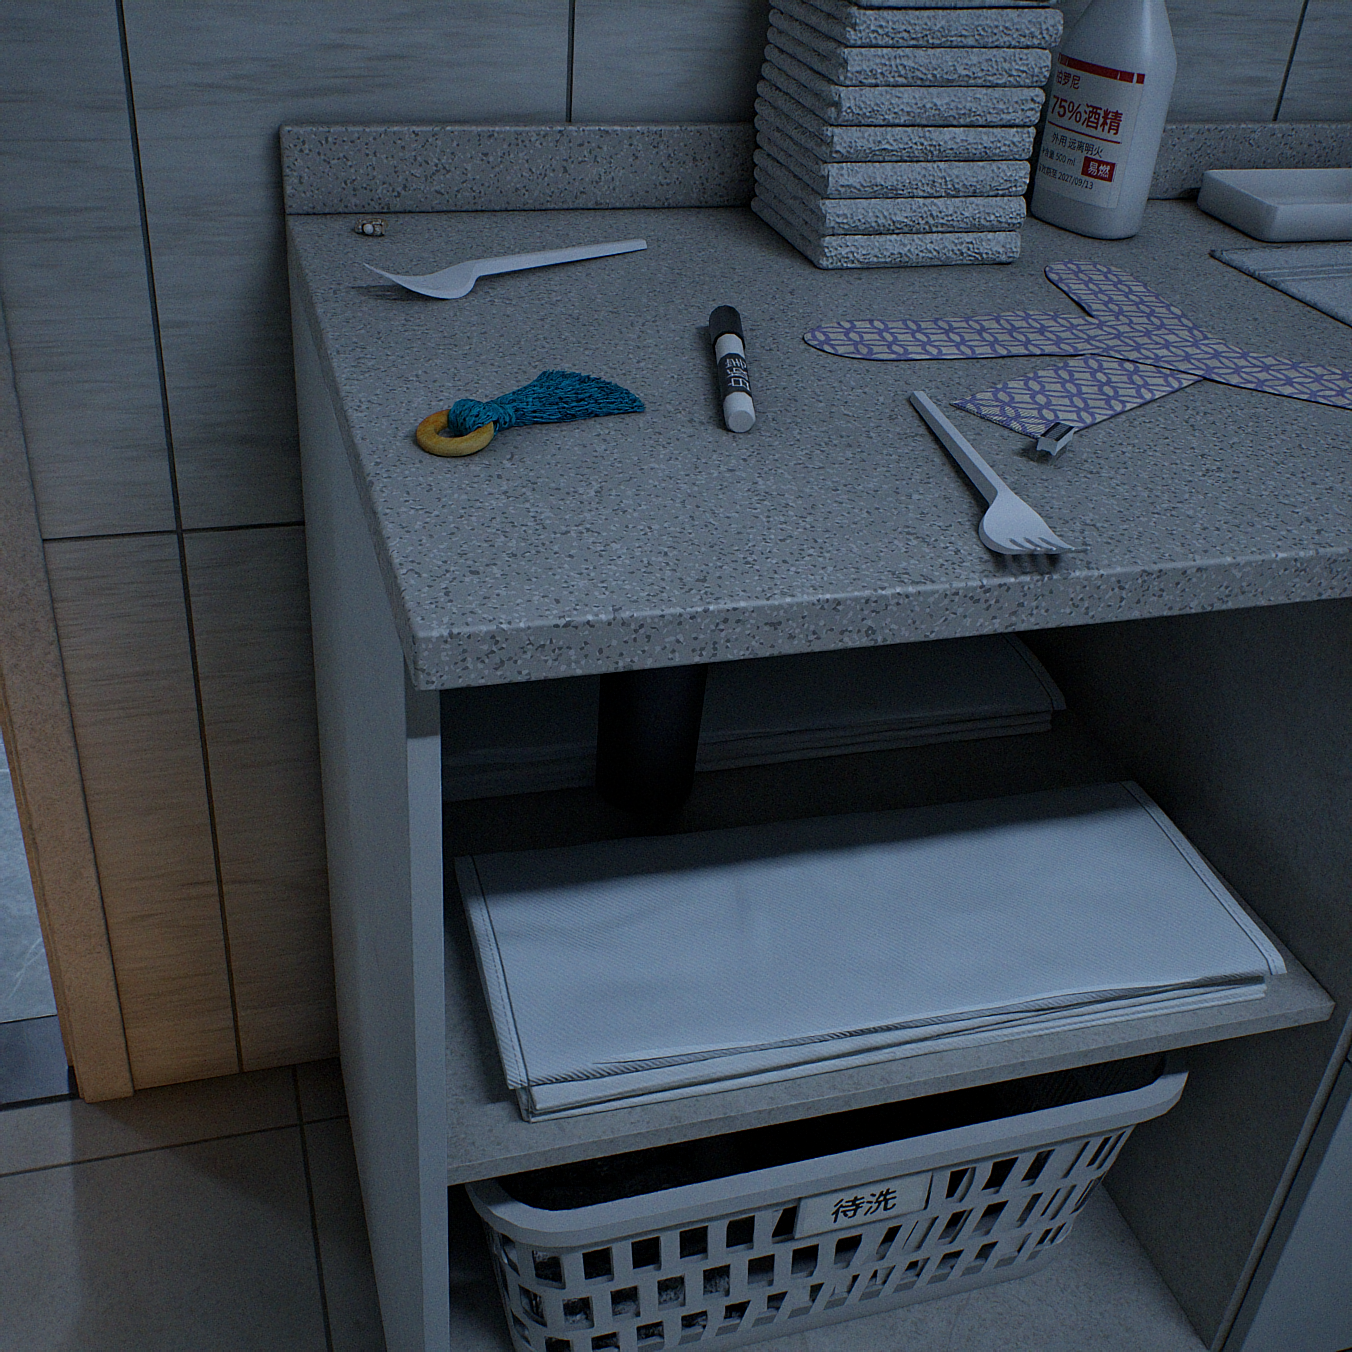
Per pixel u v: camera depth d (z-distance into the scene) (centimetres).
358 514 80.4
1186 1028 101.1
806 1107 94.1
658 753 107.5
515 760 116.4
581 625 65.4
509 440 79.8
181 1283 133.8
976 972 99.0
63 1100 149.7
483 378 86.5
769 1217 108.3
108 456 116.8
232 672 129.6
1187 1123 122.6
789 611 68.1
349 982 128.3
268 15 103.8
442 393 84.4
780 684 125.7
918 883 105.7
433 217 111.1
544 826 114.4
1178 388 91.9
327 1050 155.4
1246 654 109.7
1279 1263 114.8
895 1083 95.4
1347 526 77.8
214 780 134.7
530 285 100.2
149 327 112.6
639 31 111.2
